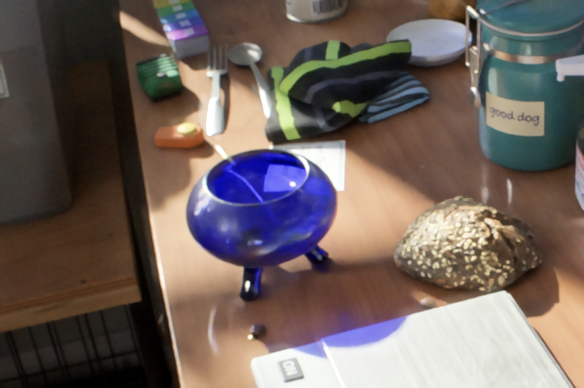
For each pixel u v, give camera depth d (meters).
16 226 1.396
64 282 1.304
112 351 2.080
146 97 1.245
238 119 1.200
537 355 0.869
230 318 0.944
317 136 1.169
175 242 1.029
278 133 1.153
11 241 1.371
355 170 1.117
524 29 1.018
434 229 0.973
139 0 1.459
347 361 0.865
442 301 0.960
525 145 1.089
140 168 1.912
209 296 0.967
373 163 1.127
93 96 1.659
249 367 0.897
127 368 2.094
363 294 0.968
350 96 1.166
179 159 1.140
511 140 1.090
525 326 0.895
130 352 2.090
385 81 1.209
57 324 2.029
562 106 1.071
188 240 1.031
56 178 1.390
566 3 1.036
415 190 1.089
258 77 1.240
